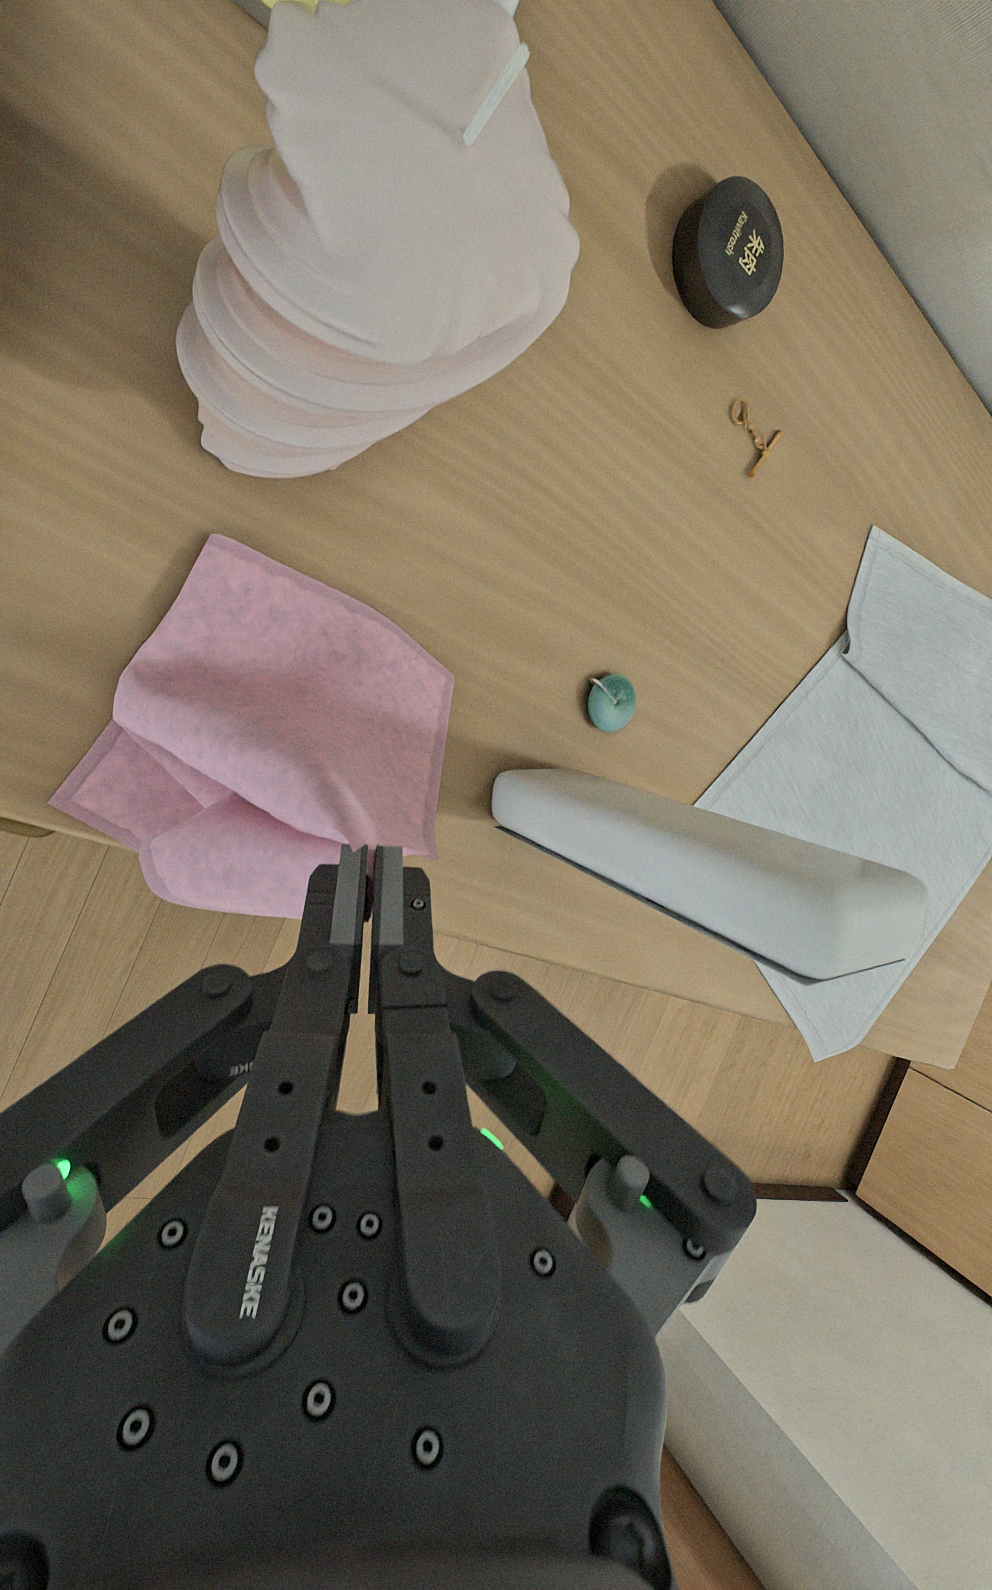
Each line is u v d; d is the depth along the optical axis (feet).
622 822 0.813
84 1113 0.345
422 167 0.395
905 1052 1.890
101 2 0.683
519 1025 0.421
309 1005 0.417
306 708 0.784
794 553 1.300
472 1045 0.442
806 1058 7.141
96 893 3.615
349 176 0.392
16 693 0.762
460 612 0.998
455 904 1.093
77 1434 0.248
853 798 1.536
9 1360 0.265
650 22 0.958
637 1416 0.271
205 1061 0.426
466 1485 0.248
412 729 0.898
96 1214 0.334
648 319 1.050
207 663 0.831
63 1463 0.241
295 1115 0.339
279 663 0.871
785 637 1.334
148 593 0.804
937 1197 7.149
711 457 1.160
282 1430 0.255
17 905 3.453
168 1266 0.295
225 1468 0.243
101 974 3.706
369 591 0.928
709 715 1.278
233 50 0.741
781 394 1.207
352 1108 4.629
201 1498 0.238
